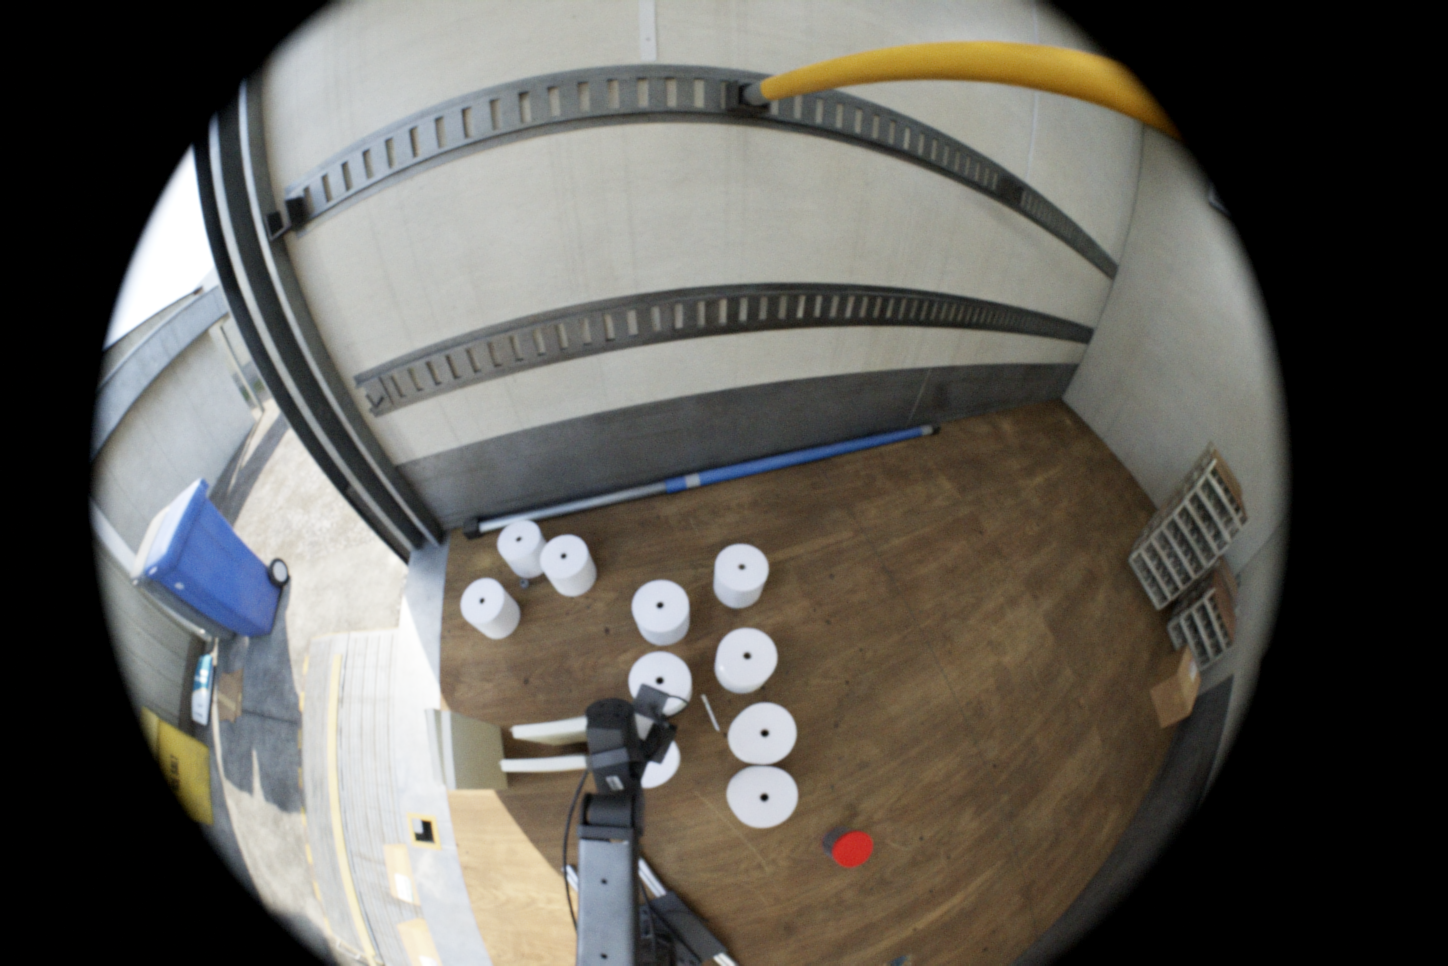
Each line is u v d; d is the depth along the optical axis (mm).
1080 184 502
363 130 237
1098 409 1313
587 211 534
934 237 705
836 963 232
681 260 658
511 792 529
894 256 738
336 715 878
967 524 977
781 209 613
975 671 666
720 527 1006
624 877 210
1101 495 1022
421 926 319
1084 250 735
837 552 939
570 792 547
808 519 1017
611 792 328
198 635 734
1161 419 831
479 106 309
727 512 1040
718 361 866
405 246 447
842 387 1035
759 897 387
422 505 895
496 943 246
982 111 393
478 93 292
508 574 902
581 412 862
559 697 692
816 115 454
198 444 1653
